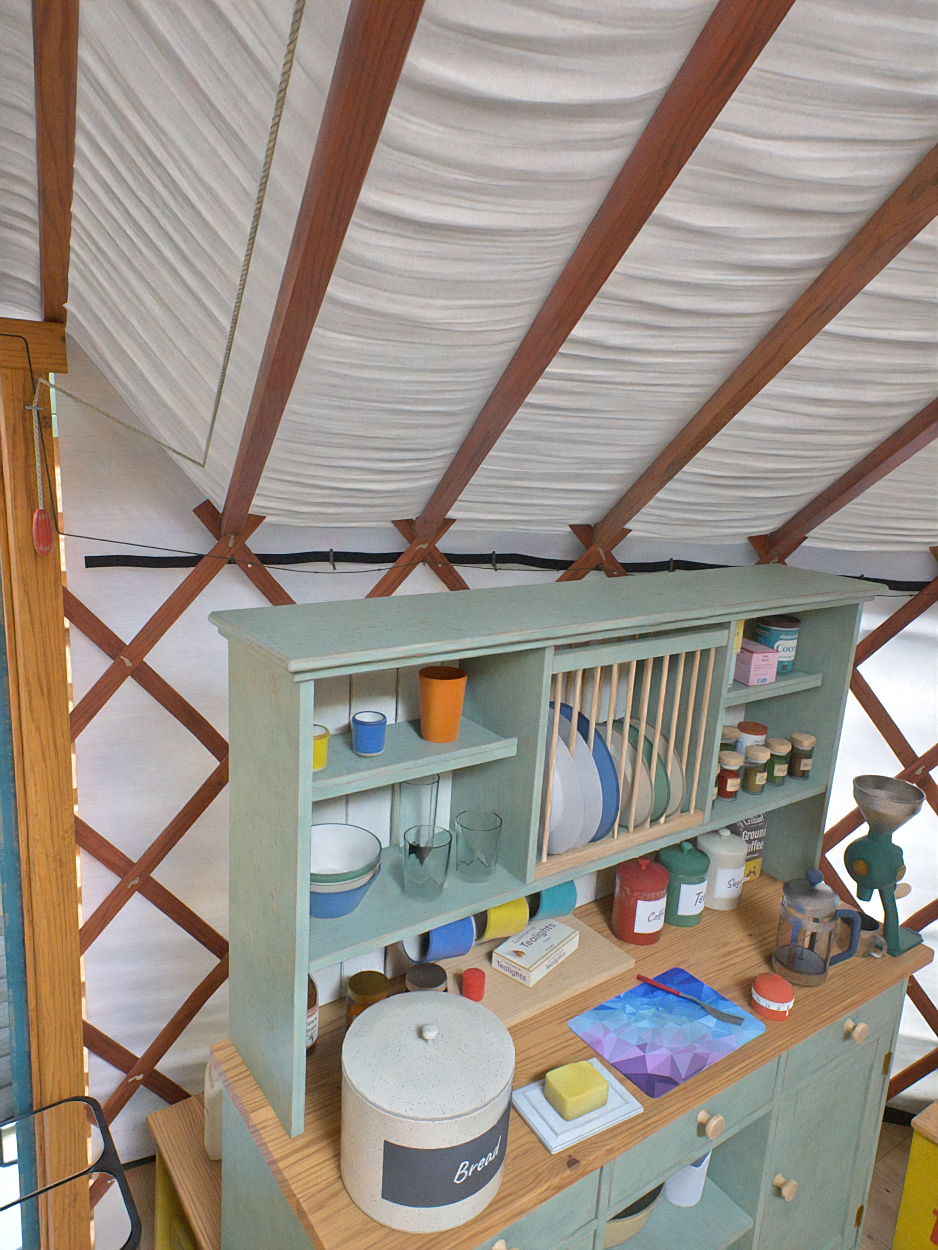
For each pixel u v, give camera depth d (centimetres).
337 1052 137.2
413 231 93.3
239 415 141.6
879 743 220.7
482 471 166.9
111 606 180.9
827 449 155.6
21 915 193.7
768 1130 157.9
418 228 92.8
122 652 179.3
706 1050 142.4
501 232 94.3
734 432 149.4
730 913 182.9
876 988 163.4
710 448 156.7
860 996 160.2
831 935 158.4
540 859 141.1
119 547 179.2
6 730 182.9
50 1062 192.2
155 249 118.2
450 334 114.3
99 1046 199.8
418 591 202.3
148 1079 207.0
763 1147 159.2
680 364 127.6
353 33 66.3
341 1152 114.9
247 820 123.7
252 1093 128.5
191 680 191.3
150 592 183.4
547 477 171.1
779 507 185.3
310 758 108.4
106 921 191.9
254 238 94.5
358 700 137.1
